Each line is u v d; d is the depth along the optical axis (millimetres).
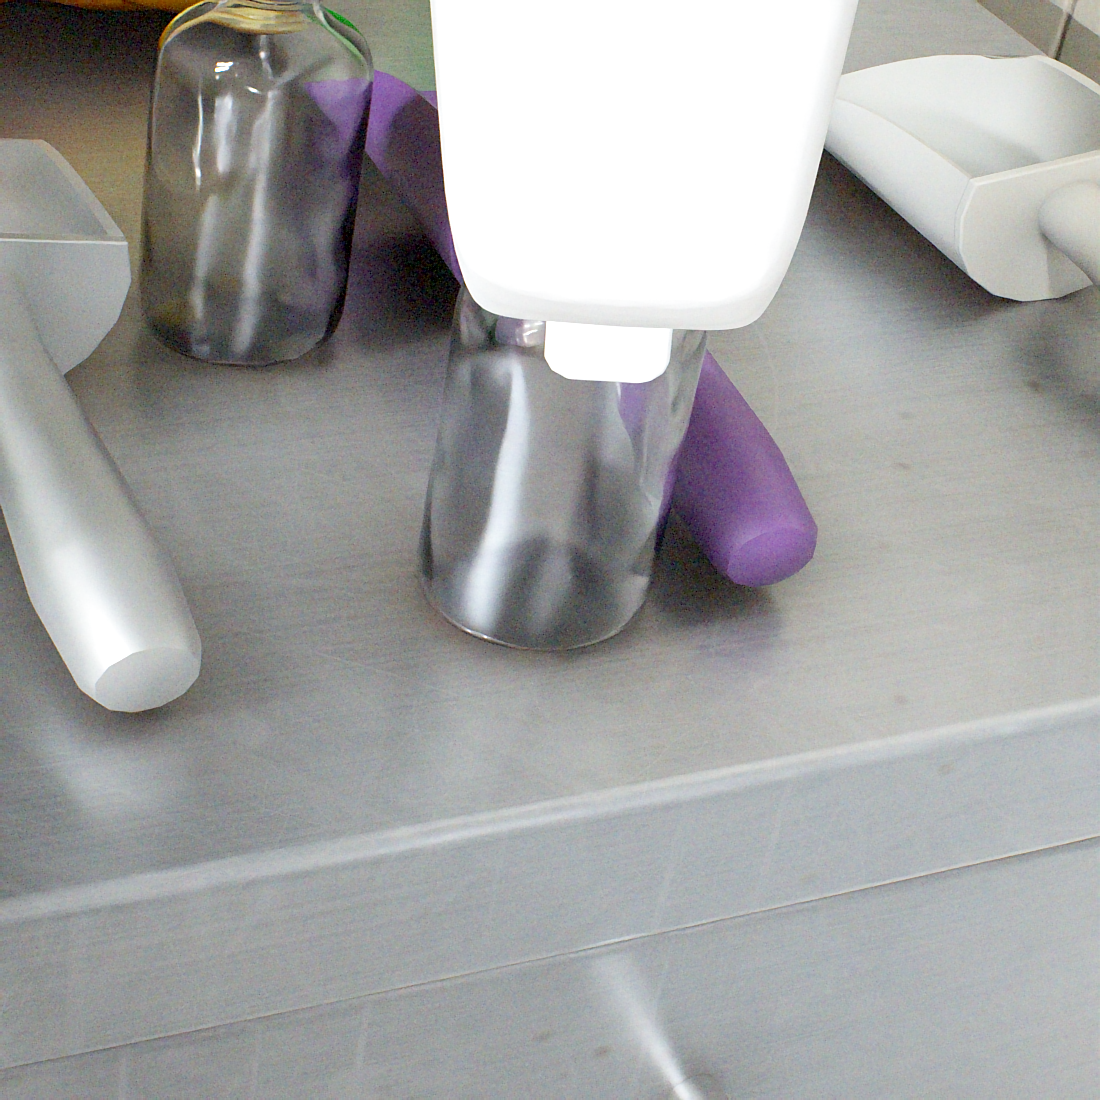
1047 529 488
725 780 409
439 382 496
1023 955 489
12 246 444
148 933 369
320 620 425
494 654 425
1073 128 593
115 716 395
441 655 423
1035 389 534
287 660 414
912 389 526
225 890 371
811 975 460
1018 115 609
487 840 390
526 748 406
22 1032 371
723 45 274
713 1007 453
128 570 390
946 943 474
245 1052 403
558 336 372
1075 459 512
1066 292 572
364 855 380
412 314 517
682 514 451
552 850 398
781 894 433
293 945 385
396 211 554
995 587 468
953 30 700
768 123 279
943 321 553
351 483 461
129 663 381
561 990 430
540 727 411
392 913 391
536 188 281
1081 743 445
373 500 458
